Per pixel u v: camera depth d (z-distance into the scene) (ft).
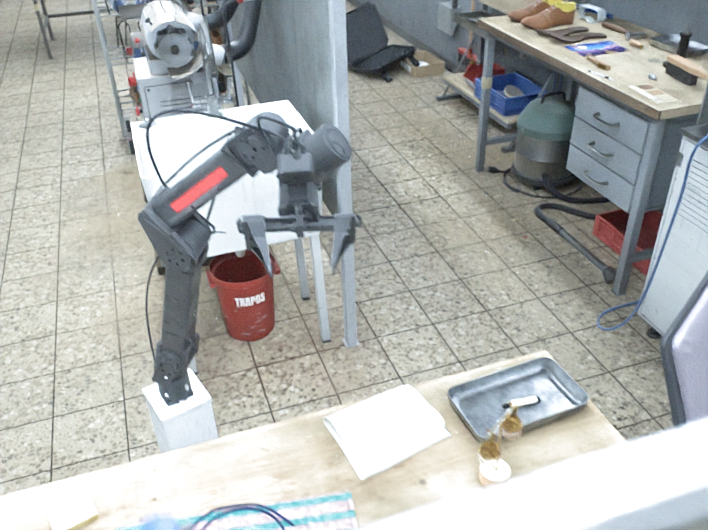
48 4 25.774
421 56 18.714
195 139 8.207
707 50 9.676
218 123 8.204
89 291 10.223
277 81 10.099
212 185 3.375
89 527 3.621
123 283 10.370
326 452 3.994
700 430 1.505
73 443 7.764
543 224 11.440
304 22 7.938
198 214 3.766
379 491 3.757
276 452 4.005
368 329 9.292
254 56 11.482
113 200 12.598
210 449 4.038
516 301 9.712
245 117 8.276
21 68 19.343
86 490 3.820
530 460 3.902
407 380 8.451
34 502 3.763
